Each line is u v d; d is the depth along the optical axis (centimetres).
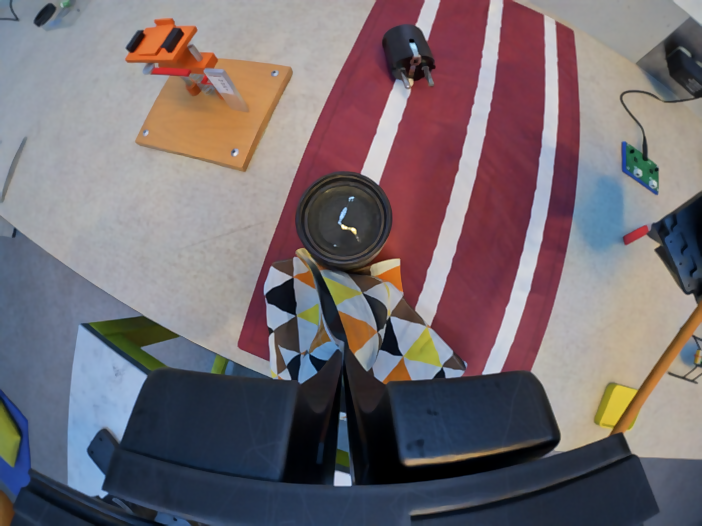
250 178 27.0
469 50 27.2
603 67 26.5
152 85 28.8
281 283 24.0
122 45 30.0
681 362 23.1
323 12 28.4
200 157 26.3
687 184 24.8
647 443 22.5
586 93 26.4
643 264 24.5
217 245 26.7
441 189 26.1
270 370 25.6
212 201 27.1
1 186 29.7
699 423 21.8
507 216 25.7
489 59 27.0
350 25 28.1
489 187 25.9
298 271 24.3
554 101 26.3
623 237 24.4
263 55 28.2
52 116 29.8
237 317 26.1
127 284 26.9
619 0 19.4
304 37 28.2
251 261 26.4
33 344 106.5
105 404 27.7
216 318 26.2
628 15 20.4
